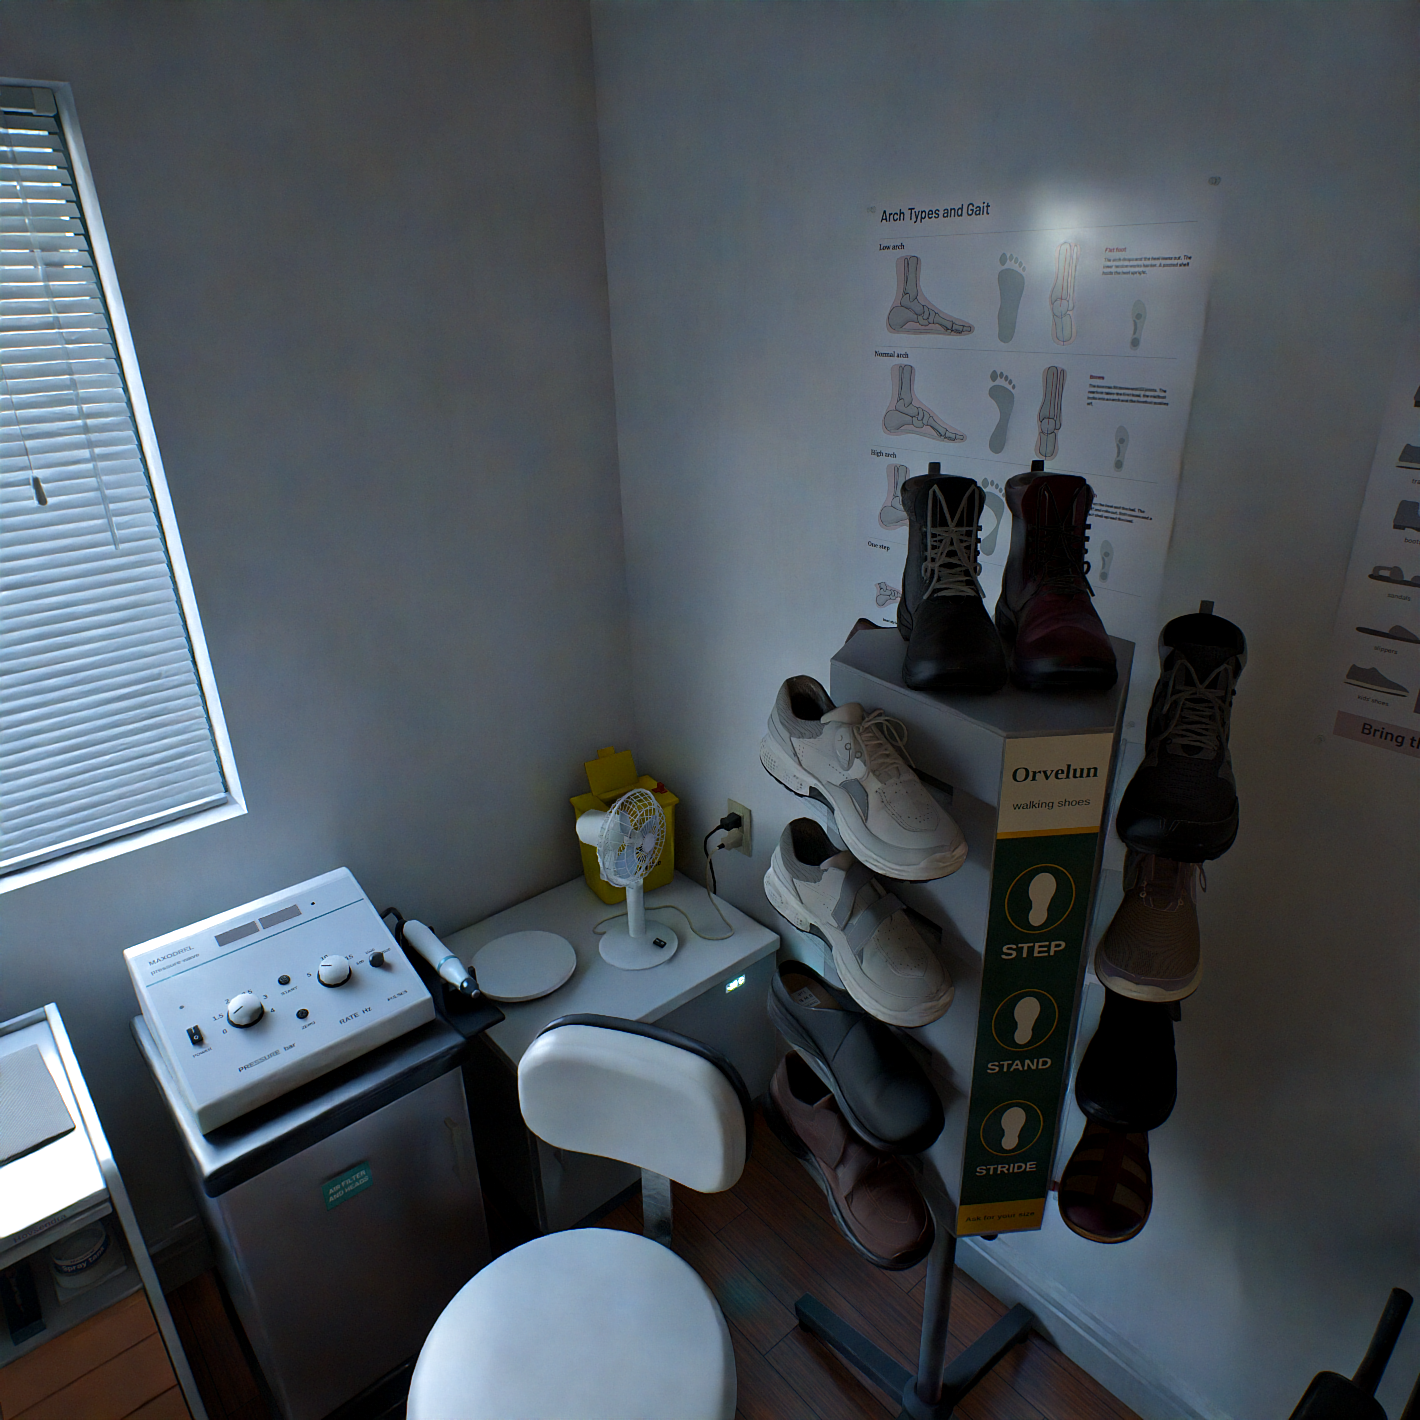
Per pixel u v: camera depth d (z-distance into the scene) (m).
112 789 1.652
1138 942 1.043
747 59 1.512
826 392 1.577
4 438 1.426
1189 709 1.017
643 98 1.705
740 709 1.976
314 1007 1.474
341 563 1.736
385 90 1.566
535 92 1.723
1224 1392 1.529
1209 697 0.996
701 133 1.626
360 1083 1.432
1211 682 1.005
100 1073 1.715
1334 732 1.140
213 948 1.518
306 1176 1.405
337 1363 1.542
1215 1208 1.447
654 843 1.997
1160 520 1.222
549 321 1.863
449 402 1.781
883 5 1.316
